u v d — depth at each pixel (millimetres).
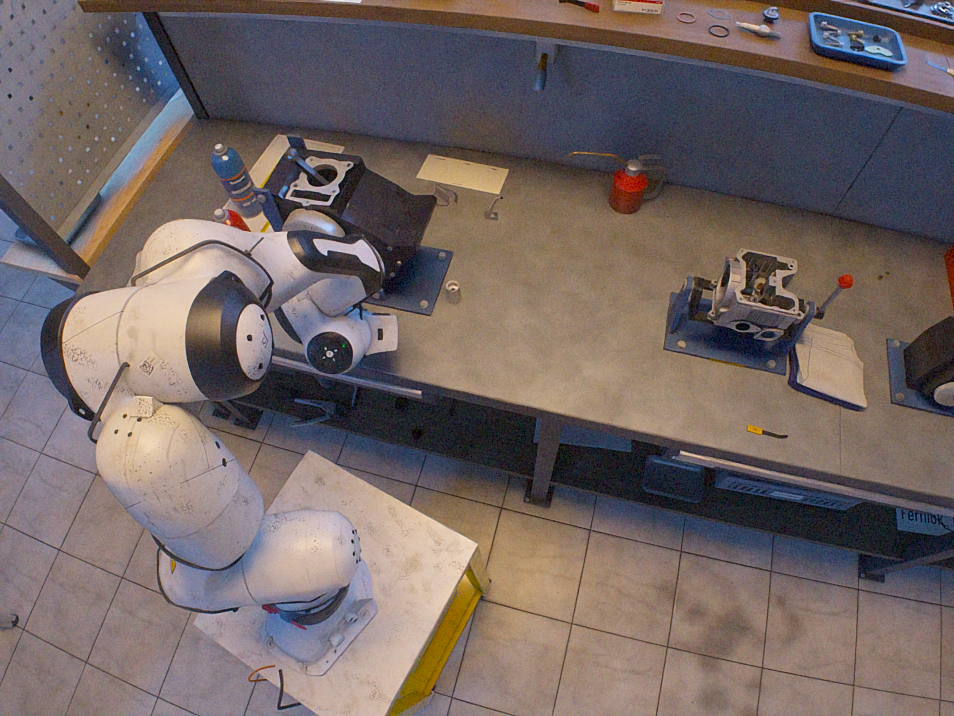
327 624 869
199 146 1463
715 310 1017
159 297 465
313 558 640
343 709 885
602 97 1160
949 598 1632
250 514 565
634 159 1281
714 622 1662
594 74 1117
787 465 990
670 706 1558
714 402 1050
